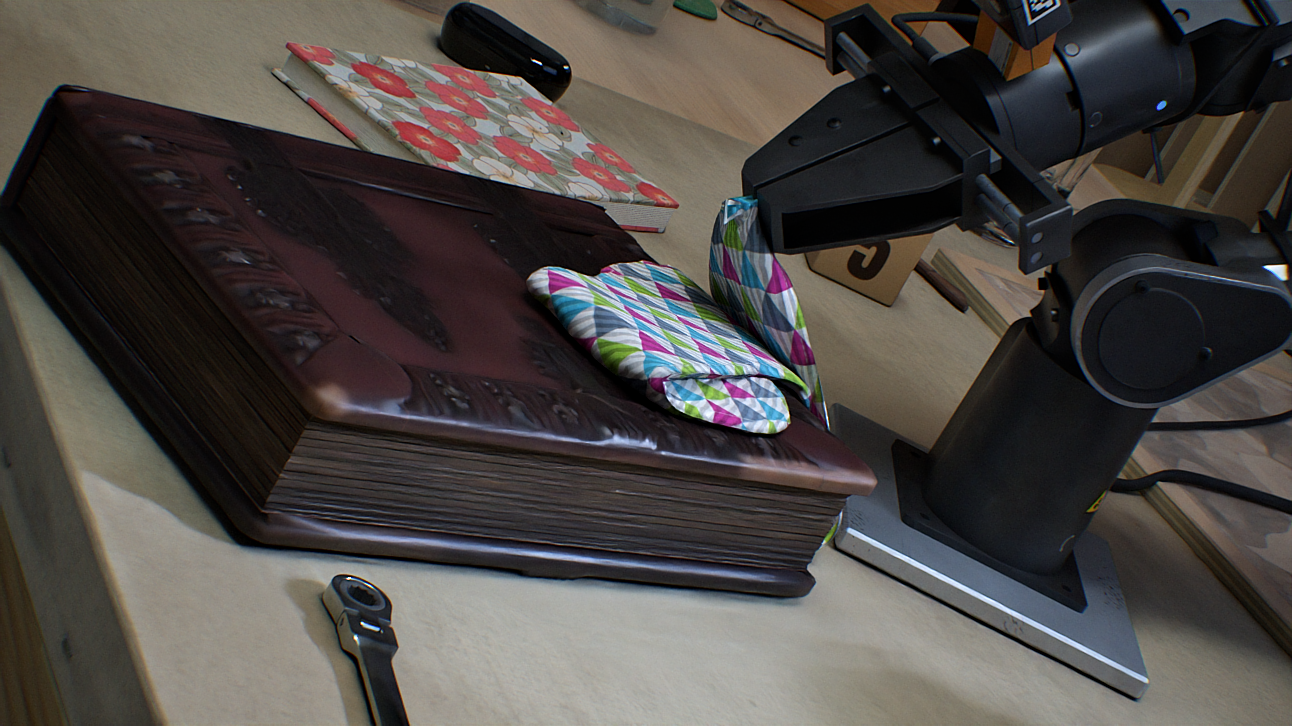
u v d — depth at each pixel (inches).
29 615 41.93
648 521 42.36
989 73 45.45
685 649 41.85
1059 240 44.36
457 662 37.97
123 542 36.30
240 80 53.86
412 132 53.85
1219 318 47.78
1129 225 49.63
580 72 66.26
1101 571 52.49
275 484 37.57
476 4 62.43
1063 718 46.75
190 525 37.59
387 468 38.58
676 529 42.84
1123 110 46.13
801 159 45.25
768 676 42.47
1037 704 46.72
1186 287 47.57
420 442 38.69
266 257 39.64
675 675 40.92
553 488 40.75
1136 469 59.76
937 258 66.72
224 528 37.99
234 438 38.28
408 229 43.59
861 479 44.27
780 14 82.22
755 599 44.71
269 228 40.82
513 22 67.13
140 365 39.83
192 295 39.26
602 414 40.75
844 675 43.88
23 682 41.45
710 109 69.18
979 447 49.73
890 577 48.36
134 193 40.01
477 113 56.91
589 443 40.16
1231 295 47.63
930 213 45.48
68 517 36.93
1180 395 48.28
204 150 42.13
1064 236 44.36
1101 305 47.67
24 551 37.85
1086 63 45.73
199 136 42.38
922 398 57.72
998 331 64.35
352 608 37.12
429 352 39.77
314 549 38.75
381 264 41.63
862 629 45.80
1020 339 49.76
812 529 44.77
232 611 36.16
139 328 39.96
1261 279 47.84
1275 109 146.29
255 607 36.54
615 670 40.11
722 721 40.39
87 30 52.07
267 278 39.01
